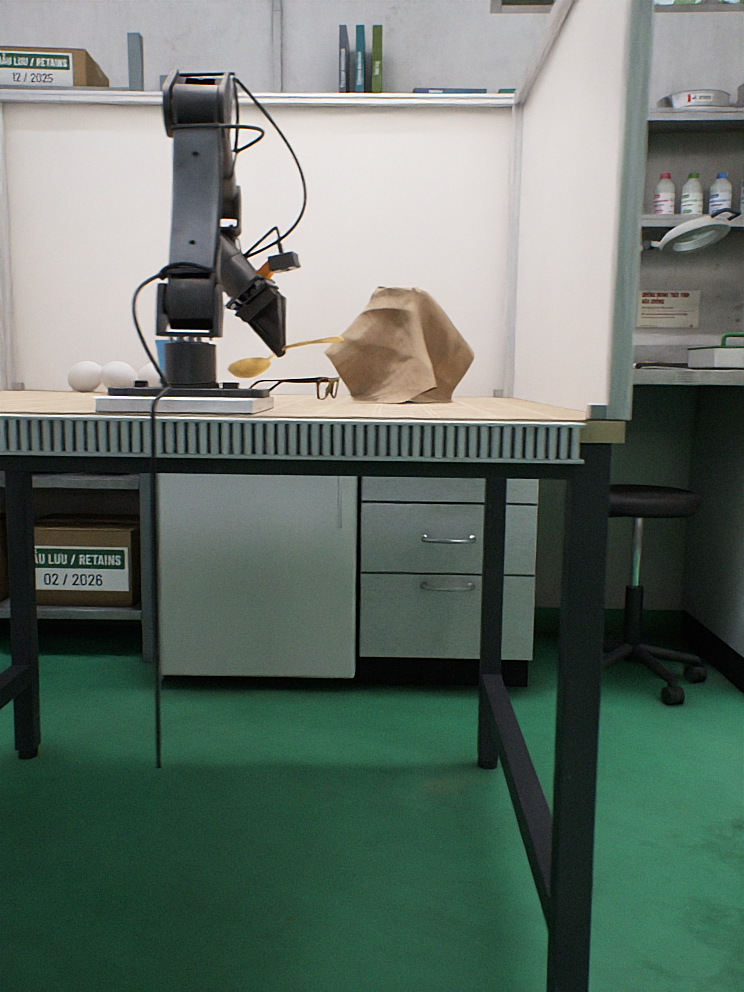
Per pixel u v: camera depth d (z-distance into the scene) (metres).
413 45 2.816
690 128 2.779
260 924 1.432
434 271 1.908
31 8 2.830
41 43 2.843
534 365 1.632
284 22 2.816
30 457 1.032
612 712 2.343
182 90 1.132
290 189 1.894
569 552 1.030
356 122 1.873
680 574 3.016
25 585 1.970
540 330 1.574
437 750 2.090
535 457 0.979
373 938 1.400
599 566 1.029
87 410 1.068
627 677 2.615
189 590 2.425
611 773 1.986
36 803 1.821
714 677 2.629
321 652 2.439
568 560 1.034
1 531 2.758
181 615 2.435
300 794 1.866
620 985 1.305
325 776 1.949
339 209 1.897
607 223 1.097
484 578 1.939
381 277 1.913
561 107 1.419
